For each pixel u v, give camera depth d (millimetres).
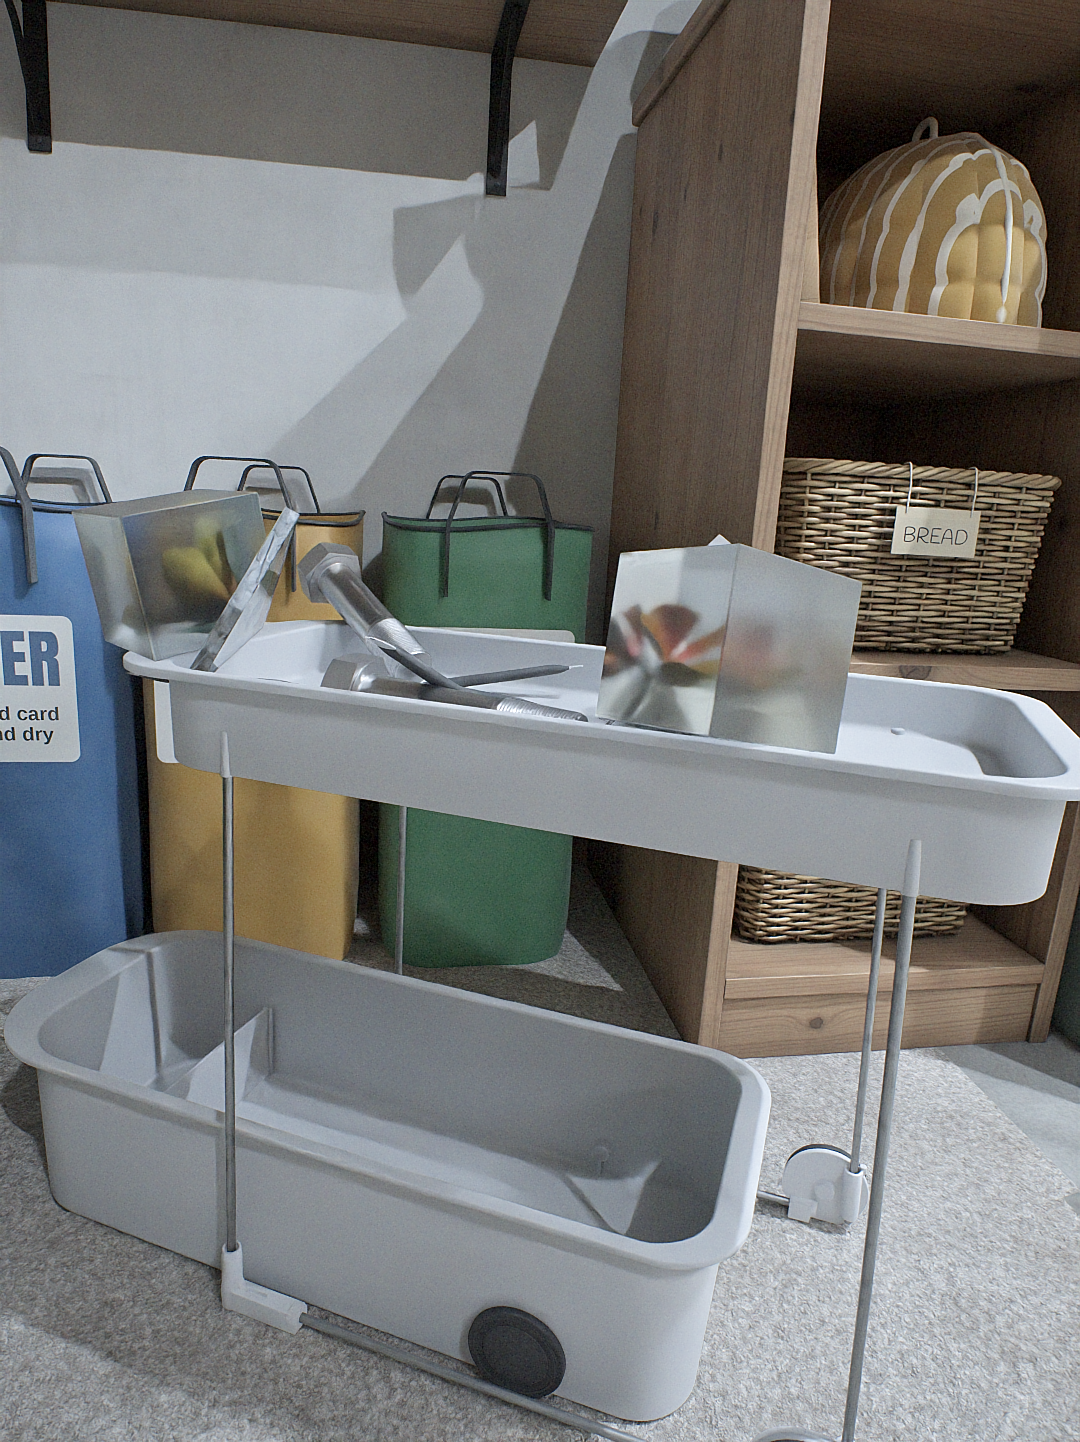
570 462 1056
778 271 612
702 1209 585
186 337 960
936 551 712
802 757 336
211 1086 628
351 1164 464
